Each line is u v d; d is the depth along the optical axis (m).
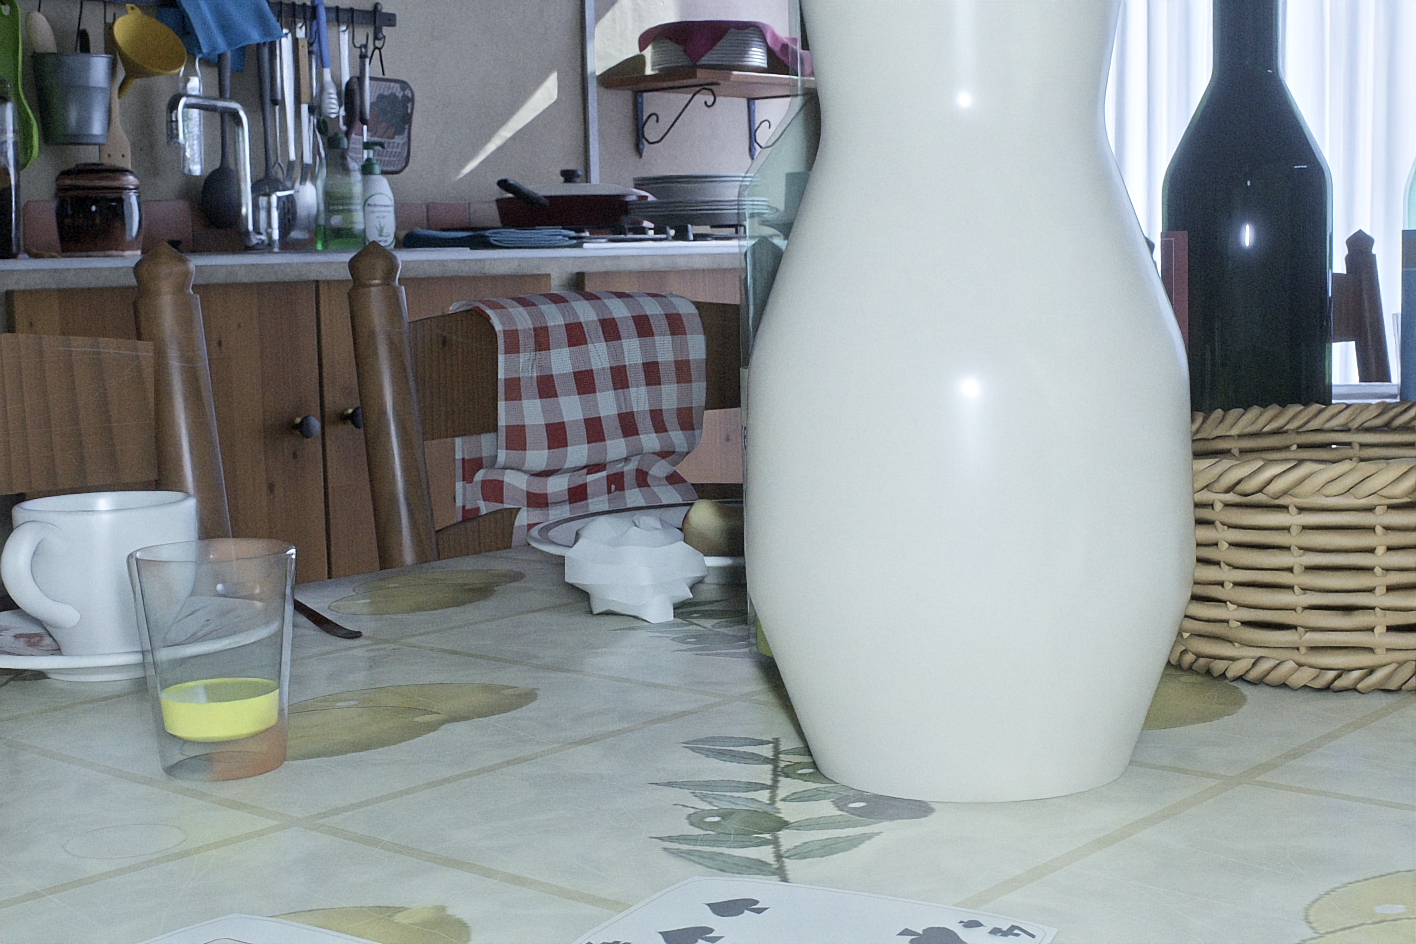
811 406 0.491
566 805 0.507
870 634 0.486
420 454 1.111
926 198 0.484
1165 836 0.466
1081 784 0.504
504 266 2.889
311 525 2.624
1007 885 0.432
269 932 0.410
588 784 0.527
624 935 0.404
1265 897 0.420
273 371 2.566
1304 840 0.459
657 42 3.991
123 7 3.181
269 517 2.572
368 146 3.326
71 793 0.531
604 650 0.708
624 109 4.063
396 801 0.515
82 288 2.353
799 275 0.505
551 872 0.451
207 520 0.964
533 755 0.560
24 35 3.053
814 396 0.490
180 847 0.478
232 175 3.299
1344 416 0.796
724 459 3.249
